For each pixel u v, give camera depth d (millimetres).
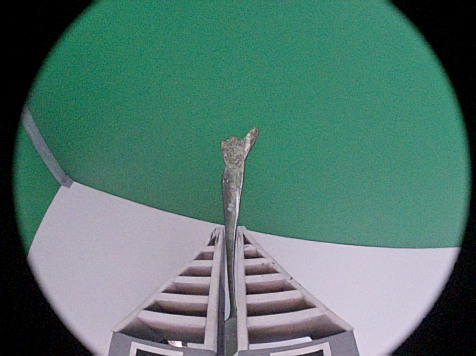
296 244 330
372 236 283
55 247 321
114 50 152
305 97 157
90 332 210
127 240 345
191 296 67
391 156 170
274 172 233
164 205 369
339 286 273
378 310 229
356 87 135
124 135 249
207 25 127
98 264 308
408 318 197
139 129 233
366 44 106
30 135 290
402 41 89
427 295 211
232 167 98
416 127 136
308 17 106
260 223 326
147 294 279
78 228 359
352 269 287
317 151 195
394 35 89
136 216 380
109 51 153
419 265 258
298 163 214
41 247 314
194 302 64
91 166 348
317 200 250
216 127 205
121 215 382
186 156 250
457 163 134
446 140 126
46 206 390
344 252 310
